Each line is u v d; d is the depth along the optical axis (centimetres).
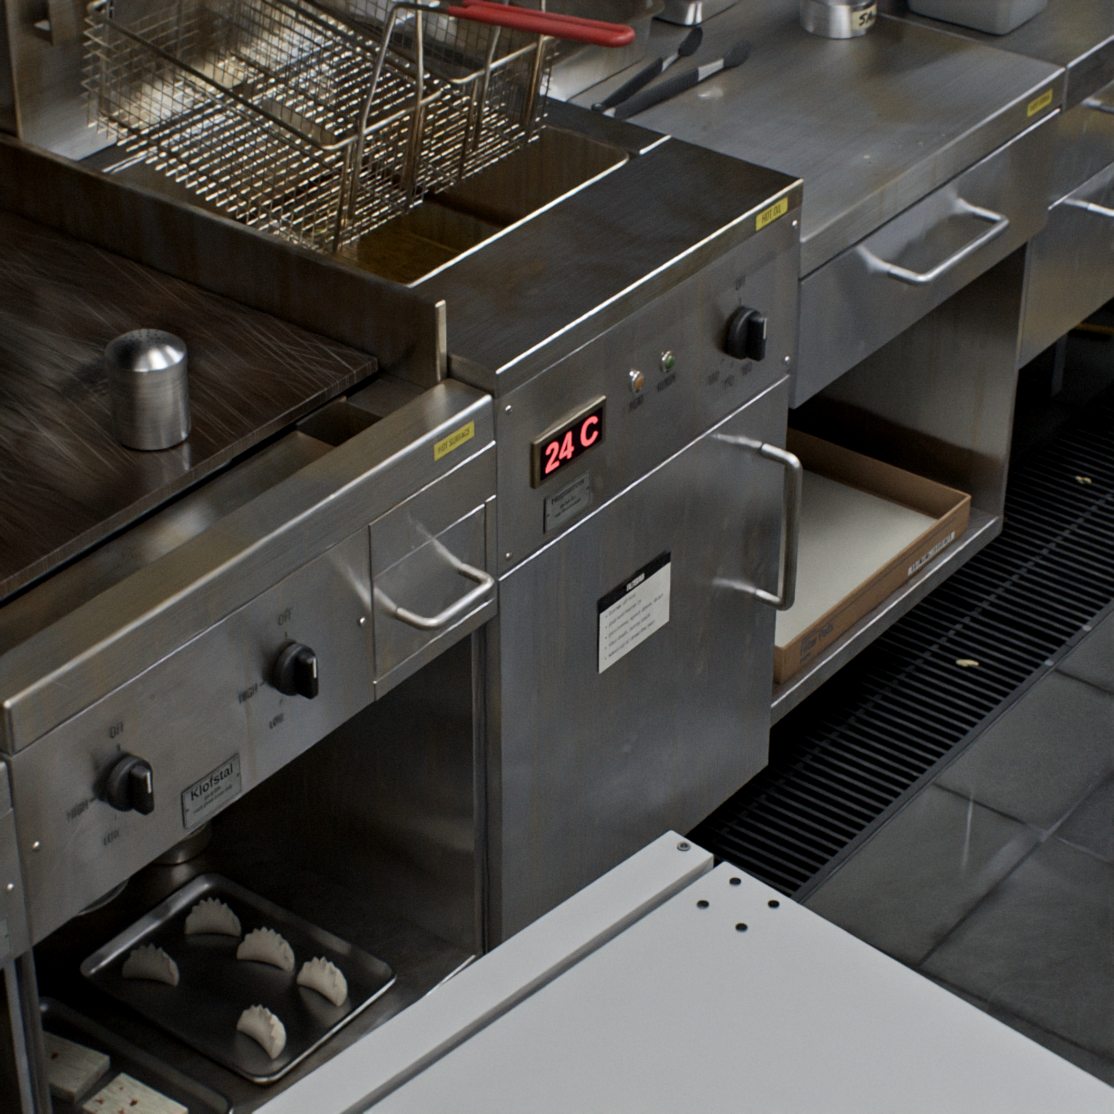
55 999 286.3
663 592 296.8
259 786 305.8
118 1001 286.4
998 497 363.8
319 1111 183.2
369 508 249.6
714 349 288.5
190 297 274.1
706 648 309.1
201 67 303.8
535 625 279.0
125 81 295.2
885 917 331.7
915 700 367.9
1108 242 363.7
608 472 280.1
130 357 246.8
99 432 253.4
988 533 364.2
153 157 296.1
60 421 254.9
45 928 233.3
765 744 329.0
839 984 193.4
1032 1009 318.9
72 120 291.0
